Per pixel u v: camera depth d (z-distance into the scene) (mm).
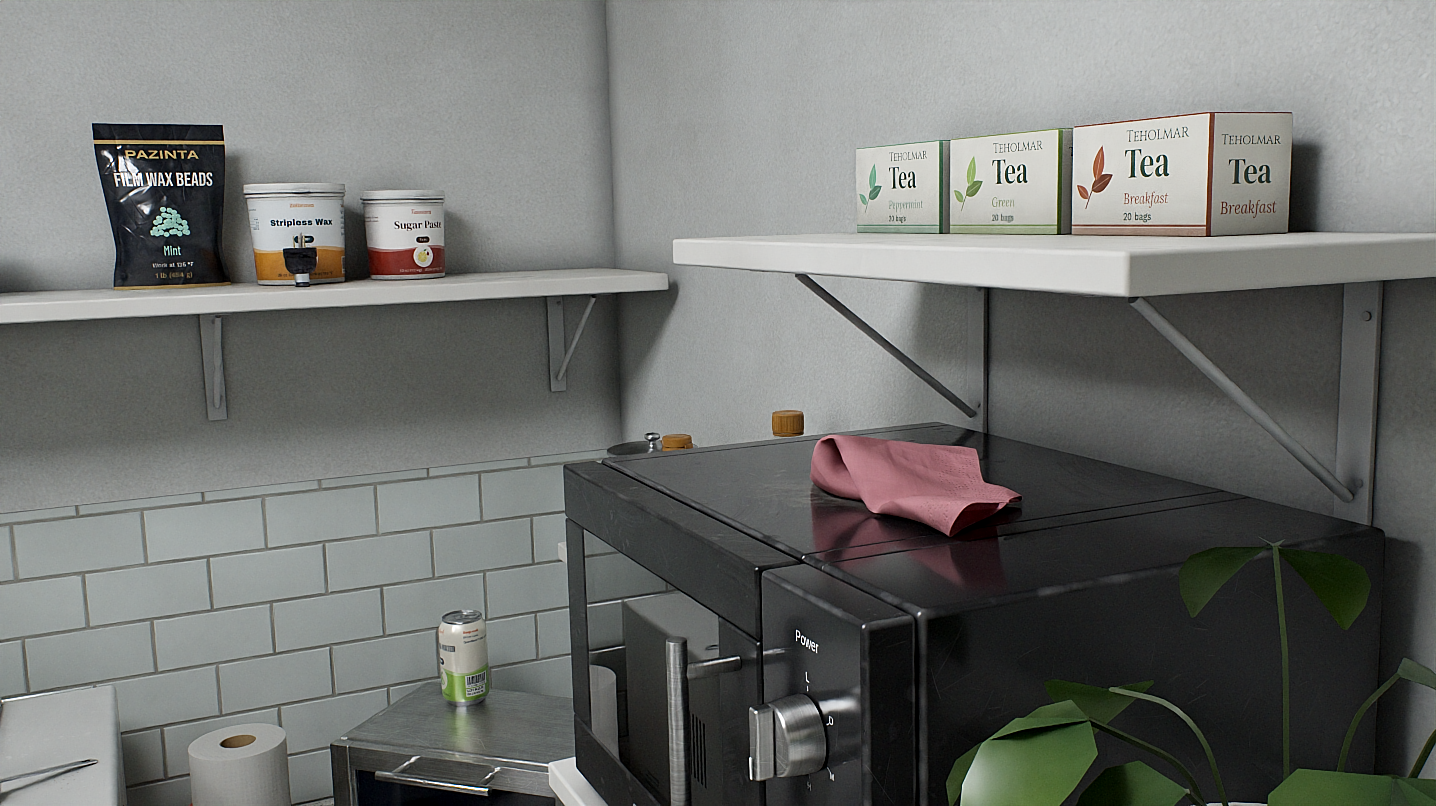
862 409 1347
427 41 1819
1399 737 800
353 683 1886
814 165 1395
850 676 628
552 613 2004
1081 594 666
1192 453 933
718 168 1615
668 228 1776
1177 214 804
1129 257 608
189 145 1655
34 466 1675
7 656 1690
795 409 1482
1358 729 770
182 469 1751
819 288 1071
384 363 1848
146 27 1668
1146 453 975
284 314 1782
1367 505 799
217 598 1791
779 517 820
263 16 1725
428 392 1880
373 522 1869
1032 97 1060
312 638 1853
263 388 1782
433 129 1837
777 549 759
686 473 964
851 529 786
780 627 693
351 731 1722
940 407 1217
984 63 1113
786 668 691
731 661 740
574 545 1011
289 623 1836
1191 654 705
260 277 1666
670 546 827
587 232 1953
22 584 1686
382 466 1865
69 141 1647
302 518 1826
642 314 1892
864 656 616
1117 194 853
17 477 1669
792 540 763
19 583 1686
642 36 1802
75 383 1684
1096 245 690
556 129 1913
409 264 1721
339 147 1786
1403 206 766
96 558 1720
